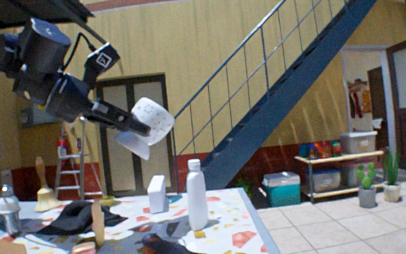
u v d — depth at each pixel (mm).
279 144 3237
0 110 2868
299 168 3240
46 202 587
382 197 2250
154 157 3380
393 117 3293
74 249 264
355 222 1817
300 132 3238
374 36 3234
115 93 3371
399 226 1581
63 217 498
